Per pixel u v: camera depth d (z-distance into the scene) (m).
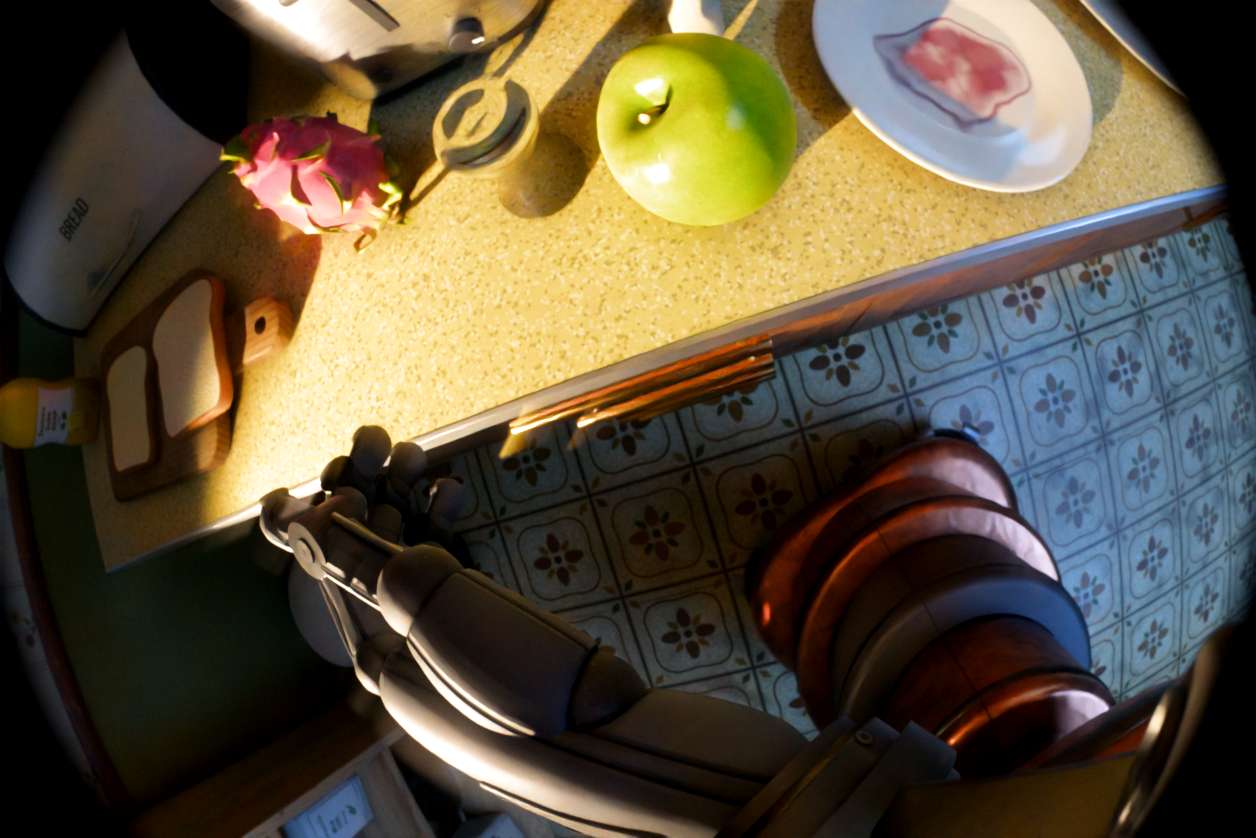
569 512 1.296
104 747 0.543
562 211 0.321
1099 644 0.989
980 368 1.067
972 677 0.392
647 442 1.247
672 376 0.422
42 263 0.355
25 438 0.360
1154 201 0.226
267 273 0.382
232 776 0.738
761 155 0.222
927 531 0.656
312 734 0.947
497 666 0.093
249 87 0.394
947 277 0.646
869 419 1.133
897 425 1.119
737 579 1.072
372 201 0.318
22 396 0.346
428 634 0.098
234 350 0.370
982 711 0.342
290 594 1.059
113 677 0.633
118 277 0.439
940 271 0.291
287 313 0.365
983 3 0.239
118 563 0.473
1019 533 0.623
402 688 0.103
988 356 1.061
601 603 1.286
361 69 0.296
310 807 0.751
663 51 0.210
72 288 0.404
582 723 0.092
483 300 0.335
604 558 1.280
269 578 1.109
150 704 0.688
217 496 0.406
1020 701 0.327
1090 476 1.001
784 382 1.174
